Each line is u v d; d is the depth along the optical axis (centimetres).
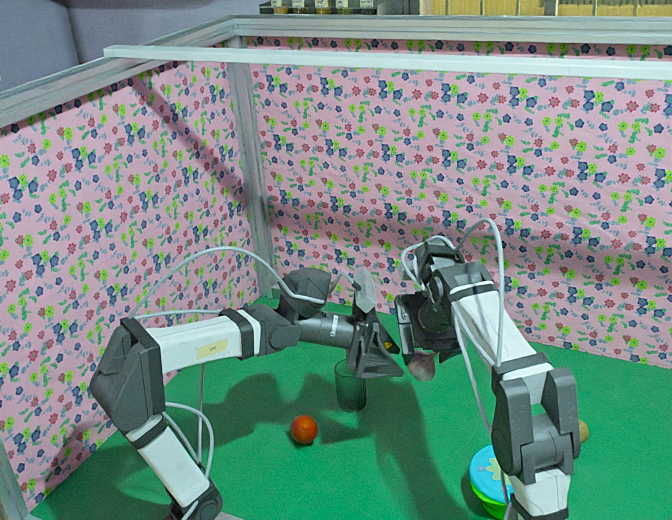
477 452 133.2
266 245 195.7
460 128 159.2
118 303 153.0
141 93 149.9
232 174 183.5
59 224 135.5
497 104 153.1
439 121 160.7
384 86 162.9
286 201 190.0
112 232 148.3
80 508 139.1
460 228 170.3
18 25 274.5
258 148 185.2
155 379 103.3
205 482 117.6
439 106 159.2
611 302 161.4
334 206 183.8
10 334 129.2
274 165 186.5
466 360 99.7
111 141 144.3
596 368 164.3
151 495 140.6
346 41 162.2
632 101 140.8
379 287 188.8
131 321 107.1
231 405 162.8
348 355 122.5
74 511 138.5
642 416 149.4
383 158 171.2
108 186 145.4
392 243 180.8
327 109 172.2
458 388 161.9
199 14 265.2
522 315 173.2
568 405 87.7
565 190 154.8
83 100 136.3
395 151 169.0
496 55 148.7
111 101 142.7
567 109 147.1
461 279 103.4
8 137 122.8
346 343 122.0
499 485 125.7
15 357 130.9
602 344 167.0
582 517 128.0
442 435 149.0
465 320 100.0
